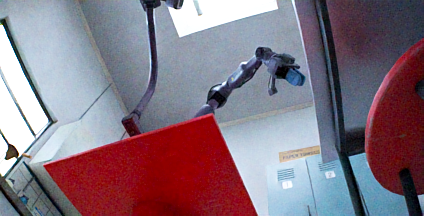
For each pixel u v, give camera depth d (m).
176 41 3.174
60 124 2.468
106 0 2.981
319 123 0.703
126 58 3.325
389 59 0.598
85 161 0.652
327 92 0.660
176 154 0.610
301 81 0.891
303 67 3.180
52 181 1.987
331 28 0.539
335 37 0.592
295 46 3.070
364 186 1.624
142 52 3.272
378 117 0.347
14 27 2.022
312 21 0.581
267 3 3.317
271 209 1.761
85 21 3.114
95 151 0.632
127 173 0.654
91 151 0.634
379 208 1.438
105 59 3.352
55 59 2.547
